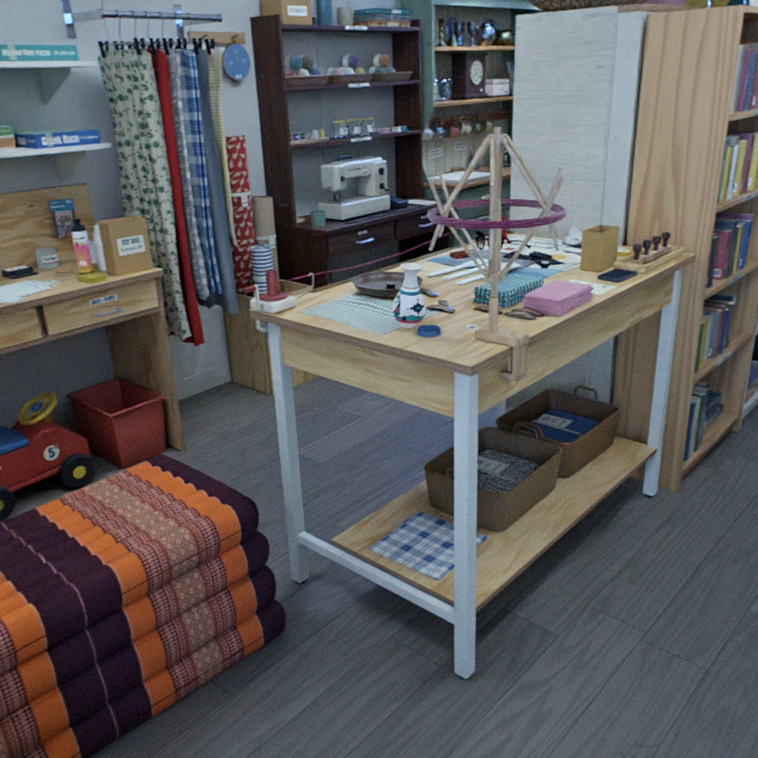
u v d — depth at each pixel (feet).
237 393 12.692
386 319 6.383
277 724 6.180
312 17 12.264
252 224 12.174
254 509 6.469
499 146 5.292
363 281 7.396
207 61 9.884
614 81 8.276
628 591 7.567
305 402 12.235
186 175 10.136
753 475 9.586
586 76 8.465
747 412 11.201
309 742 6.003
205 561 6.263
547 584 7.709
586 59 8.410
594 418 9.145
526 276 6.972
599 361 9.419
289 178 12.433
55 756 5.660
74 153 9.778
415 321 6.083
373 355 6.101
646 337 8.921
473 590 6.237
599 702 6.274
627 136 8.358
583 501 7.867
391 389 6.081
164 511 6.416
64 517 6.502
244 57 11.901
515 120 9.197
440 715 6.202
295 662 6.817
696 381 8.865
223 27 11.637
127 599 5.771
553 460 7.797
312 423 11.483
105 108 10.534
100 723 5.887
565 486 8.160
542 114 8.943
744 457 10.025
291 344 6.762
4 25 9.377
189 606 6.208
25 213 9.934
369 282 7.431
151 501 6.594
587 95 8.521
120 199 10.989
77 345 10.991
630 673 6.558
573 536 8.476
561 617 7.243
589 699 6.306
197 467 10.312
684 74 7.798
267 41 11.831
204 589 6.253
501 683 6.498
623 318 7.387
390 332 6.065
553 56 8.648
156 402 10.449
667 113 8.018
